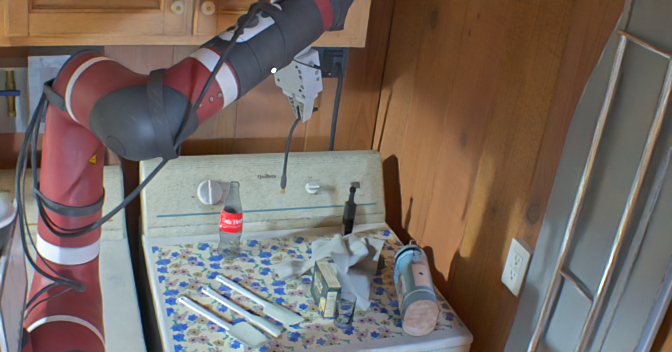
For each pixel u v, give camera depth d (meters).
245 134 2.132
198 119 0.926
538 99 1.461
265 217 1.927
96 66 0.940
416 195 2.017
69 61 0.965
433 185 1.918
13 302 0.889
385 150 2.207
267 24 0.992
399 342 1.562
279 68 1.035
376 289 1.740
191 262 1.747
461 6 1.739
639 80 1.104
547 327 1.359
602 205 1.202
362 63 2.159
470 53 1.711
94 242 1.092
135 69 1.928
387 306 1.678
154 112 0.876
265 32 0.986
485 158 1.667
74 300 1.064
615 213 1.171
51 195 1.028
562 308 1.314
